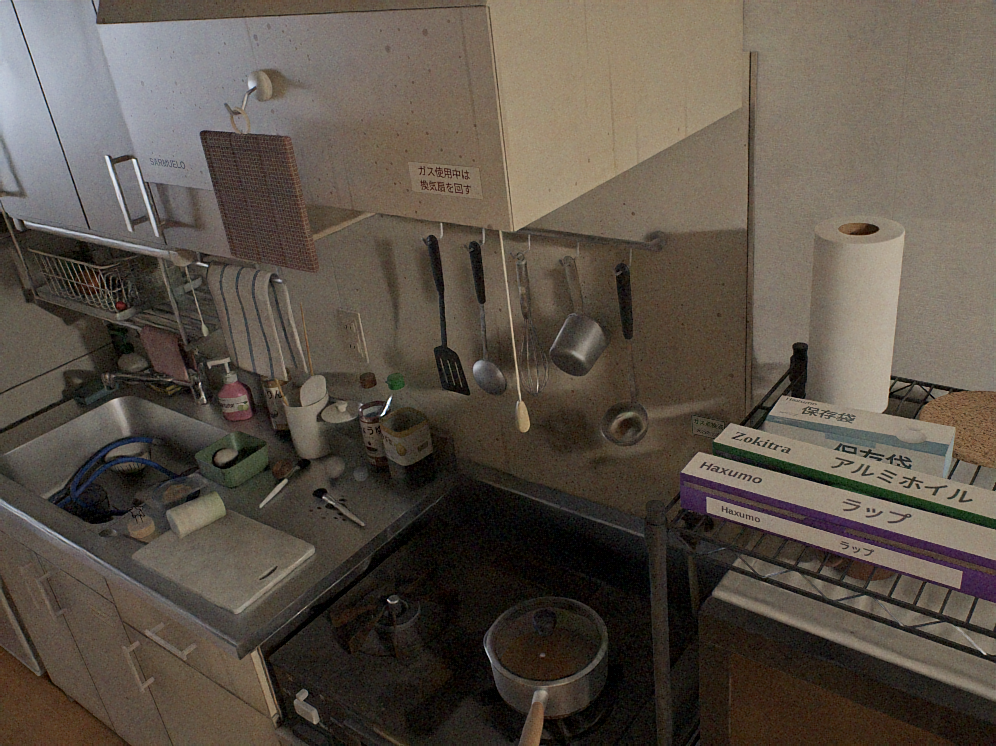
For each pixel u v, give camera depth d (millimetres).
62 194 1676
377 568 1702
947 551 805
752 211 1237
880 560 851
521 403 955
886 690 875
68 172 1624
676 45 1011
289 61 918
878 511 858
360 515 1796
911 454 945
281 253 993
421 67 815
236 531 1774
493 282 1601
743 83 1168
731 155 1221
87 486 2288
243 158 959
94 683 2261
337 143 927
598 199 1386
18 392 2425
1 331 2357
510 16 771
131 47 1075
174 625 1706
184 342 1897
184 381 2249
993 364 1134
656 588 992
